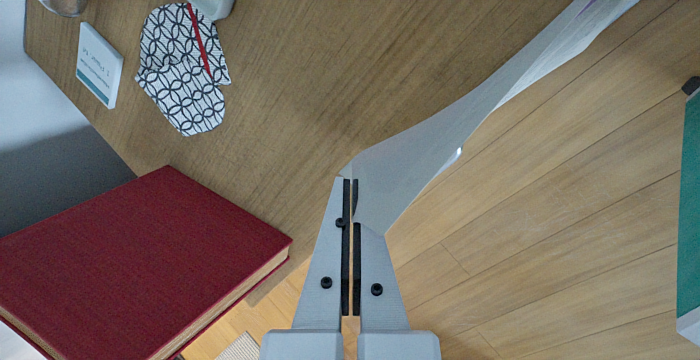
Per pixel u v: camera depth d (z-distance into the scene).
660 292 1.116
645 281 1.123
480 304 1.417
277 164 0.453
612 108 1.006
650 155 1.005
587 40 0.342
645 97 0.967
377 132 0.372
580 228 1.151
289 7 0.368
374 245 0.113
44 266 0.408
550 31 0.083
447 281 1.449
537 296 1.298
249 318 2.196
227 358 2.474
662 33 0.911
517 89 0.348
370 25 0.337
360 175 0.130
